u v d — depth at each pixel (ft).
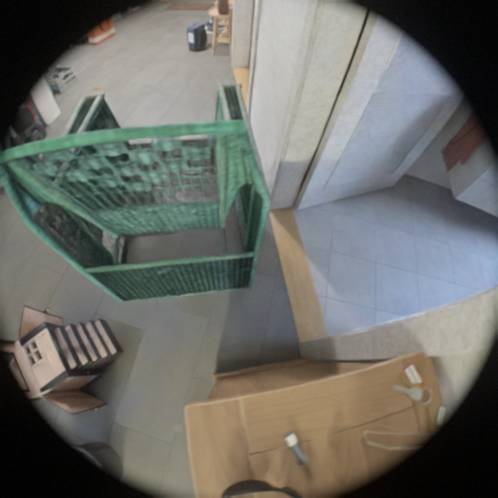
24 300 3.782
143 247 4.432
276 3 2.941
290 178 4.183
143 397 3.329
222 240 3.159
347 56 2.385
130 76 7.138
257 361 3.690
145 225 2.829
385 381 1.201
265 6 3.433
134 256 4.338
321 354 2.920
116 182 1.835
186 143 4.002
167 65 7.539
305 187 4.403
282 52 3.113
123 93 6.658
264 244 4.637
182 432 3.161
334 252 4.663
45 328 2.757
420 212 5.314
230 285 3.991
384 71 2.516
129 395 3.321
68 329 3.127
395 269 4.585
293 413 1.115
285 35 2.892
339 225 4.962
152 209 2.429
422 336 1.303
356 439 1.066
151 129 1.326
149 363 3.557
